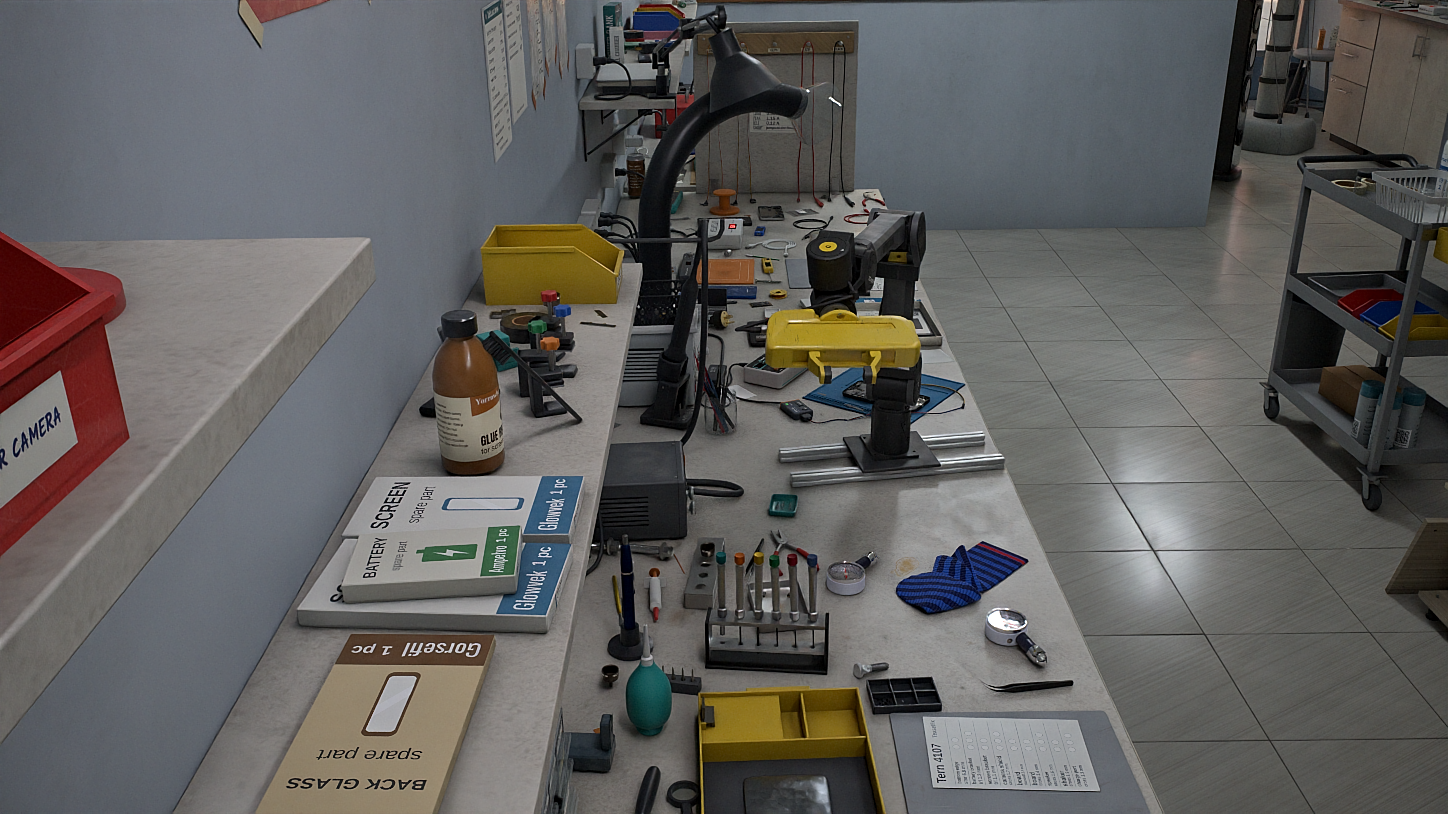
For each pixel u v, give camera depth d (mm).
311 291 421
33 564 260
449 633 926
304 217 1014
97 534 272
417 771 766
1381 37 7396
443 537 990
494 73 1835
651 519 1968
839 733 1543
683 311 2290
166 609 758
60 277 297
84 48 669
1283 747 2702
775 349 1618
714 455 2265
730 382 2566
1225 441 4088
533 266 1577
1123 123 6171
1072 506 3700
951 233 6333
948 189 6304
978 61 6052
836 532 2004
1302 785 2593
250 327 390
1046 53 6037
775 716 1533
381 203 1240
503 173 1917
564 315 1346
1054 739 1526
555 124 2506
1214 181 7228
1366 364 4670
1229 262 5829
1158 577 3335
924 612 1791
